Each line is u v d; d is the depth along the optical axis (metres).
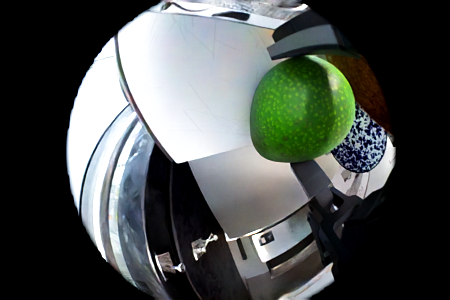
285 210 0.276
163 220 0.080
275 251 0.234
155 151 0.112
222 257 0.212
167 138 0.081
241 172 0.151
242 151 0.136
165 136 0.078
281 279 0.155
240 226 0.234
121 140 0.060
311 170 0.060
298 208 0.333
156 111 0.058
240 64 0.051
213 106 0.073
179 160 0.111
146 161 0.093
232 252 0.412
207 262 0.113
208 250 0.154
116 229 0.126
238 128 0.100
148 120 0.060
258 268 0.315
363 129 0.051
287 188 0.212
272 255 0.224
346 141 0.094
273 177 0.177
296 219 0.309
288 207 0.273
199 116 0.076
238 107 0.080
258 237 0.284
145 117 0.056
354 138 0.075
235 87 0.065
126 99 0.494
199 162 0.127
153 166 0.100
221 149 0.119
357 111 0.054
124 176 0.078
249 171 0.154
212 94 0.065
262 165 0.156
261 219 0.248
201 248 0.113
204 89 0.060
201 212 0.237
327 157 0.234
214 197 0.159
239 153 0.136
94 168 0.124
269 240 0.270
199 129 0.086
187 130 0.083
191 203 0.192
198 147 0.104
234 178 0.152
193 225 0.154
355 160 0.077
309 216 0.052
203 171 0.134
